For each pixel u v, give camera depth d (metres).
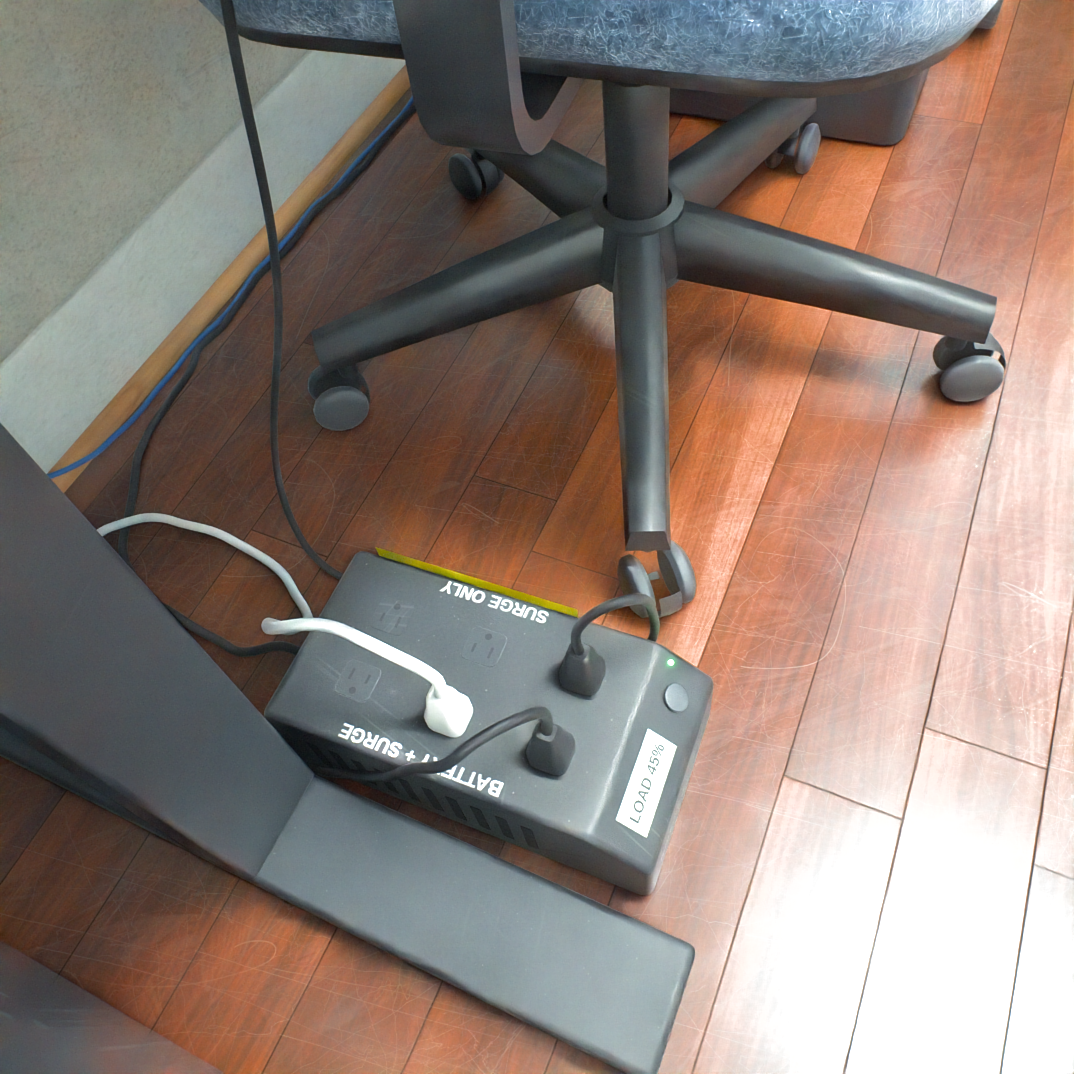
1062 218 0.939
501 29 0.393
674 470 0.813
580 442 0.842
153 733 0.466
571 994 0.554
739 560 0.755
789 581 0.739
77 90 0.798
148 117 0.875
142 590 0.428
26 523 0.356
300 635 0.759
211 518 0.838
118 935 0.640
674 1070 0.560
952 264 0.919
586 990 0.554
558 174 0.852
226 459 0.876
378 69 1.159
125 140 0.858
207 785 0.525
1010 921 0.586
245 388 0.927
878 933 0.591
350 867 0.610
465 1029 0.585
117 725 0.439
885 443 0.805
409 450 0.858
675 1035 0.571
